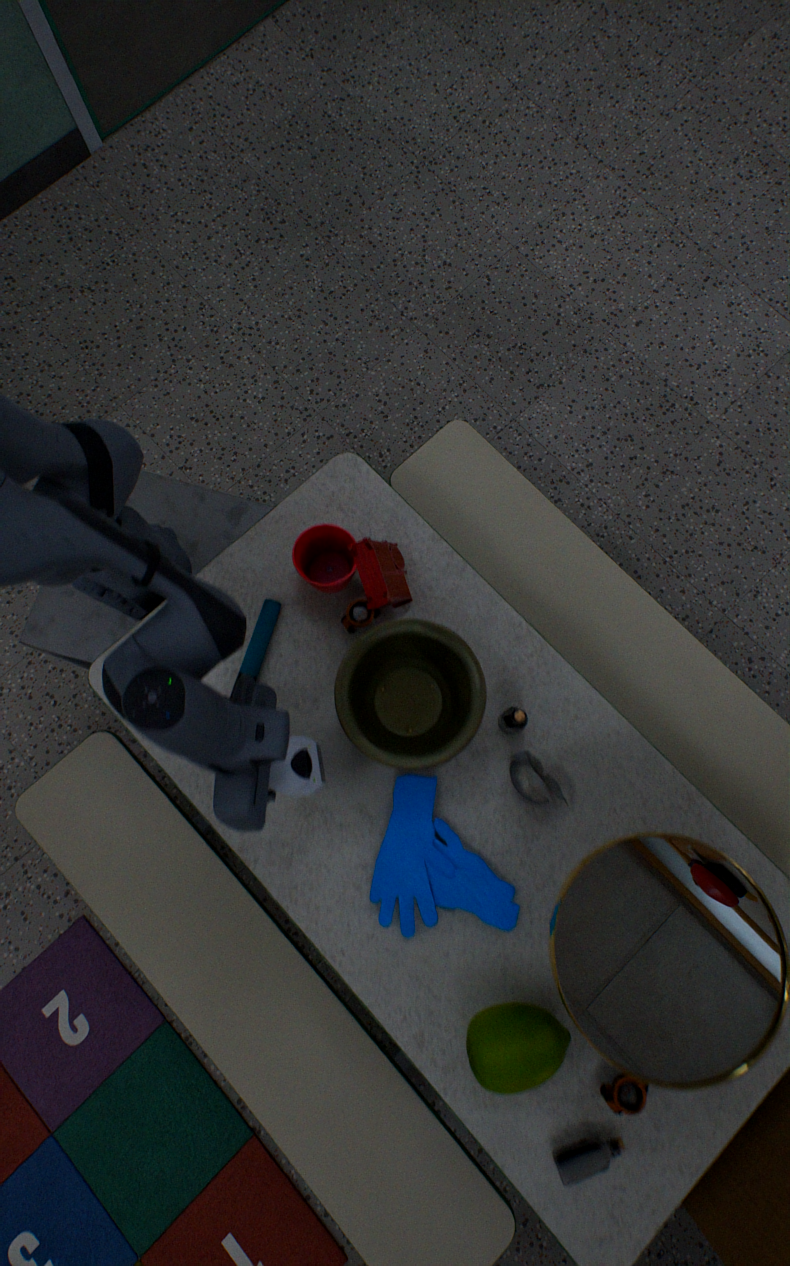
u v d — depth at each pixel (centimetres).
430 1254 123.9
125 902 135.2
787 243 213.0
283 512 123.6
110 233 211.8
